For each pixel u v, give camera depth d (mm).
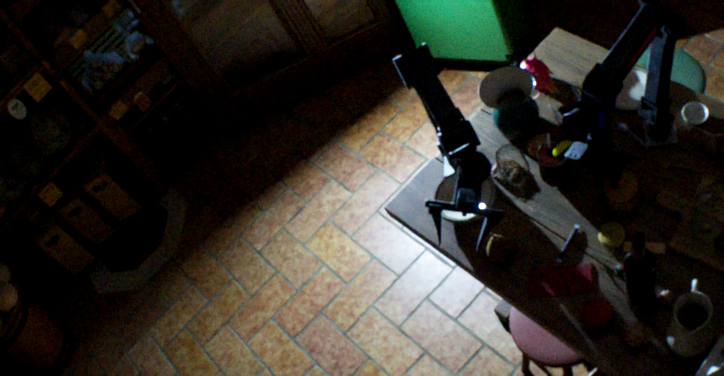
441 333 2513
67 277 3349
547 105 1943
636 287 1382
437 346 2488
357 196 3032
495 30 2819
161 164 3555
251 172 3368
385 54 3441
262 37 3851
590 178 1754
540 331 1891
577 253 1650
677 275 1507
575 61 1995
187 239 3277
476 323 2482
